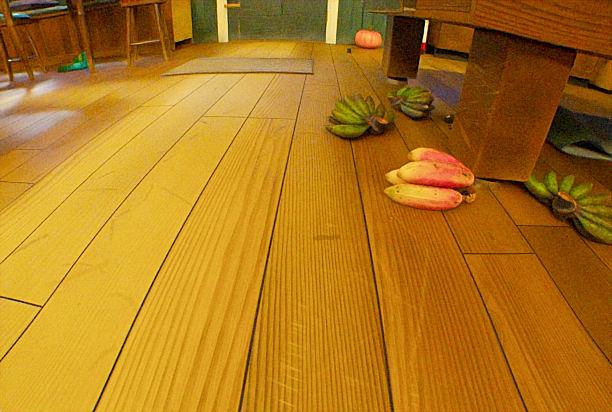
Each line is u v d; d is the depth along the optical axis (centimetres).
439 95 116.6
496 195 54.1
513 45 37.9
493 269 37.9
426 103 85.5
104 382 23.2
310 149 66.8
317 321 31.6
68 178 53.9
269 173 57.4
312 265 38.5
